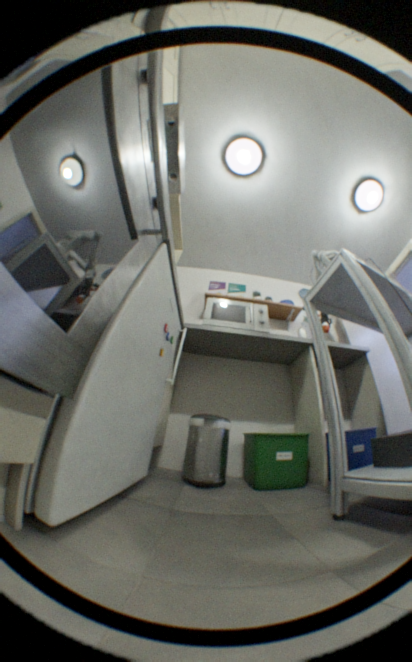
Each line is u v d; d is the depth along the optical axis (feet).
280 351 3.855
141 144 0.755
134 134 0.642
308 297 2.441
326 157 2.739
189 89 1.705
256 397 3.912
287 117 2.126
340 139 2.215
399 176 2.310
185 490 1.848
